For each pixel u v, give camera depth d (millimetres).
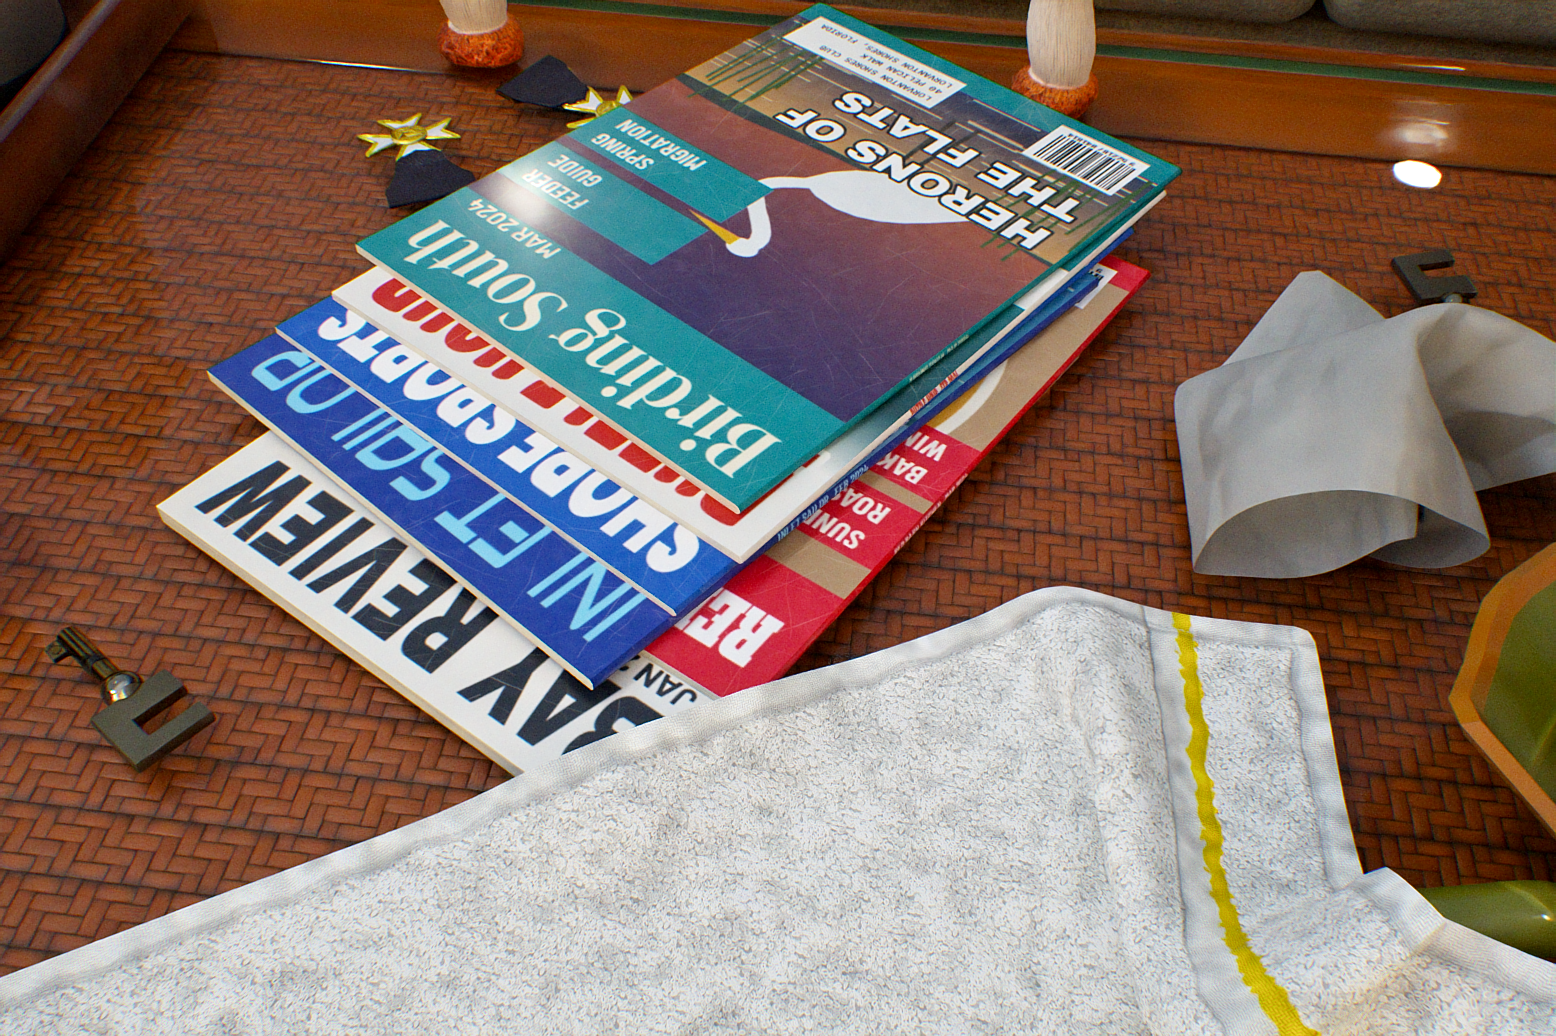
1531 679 413
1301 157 681
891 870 403
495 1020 370
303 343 524
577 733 427
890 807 417
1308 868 406
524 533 468
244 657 462
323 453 490
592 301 534
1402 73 724
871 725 436
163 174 642
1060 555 503
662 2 745
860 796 419
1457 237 641
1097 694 421
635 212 573
